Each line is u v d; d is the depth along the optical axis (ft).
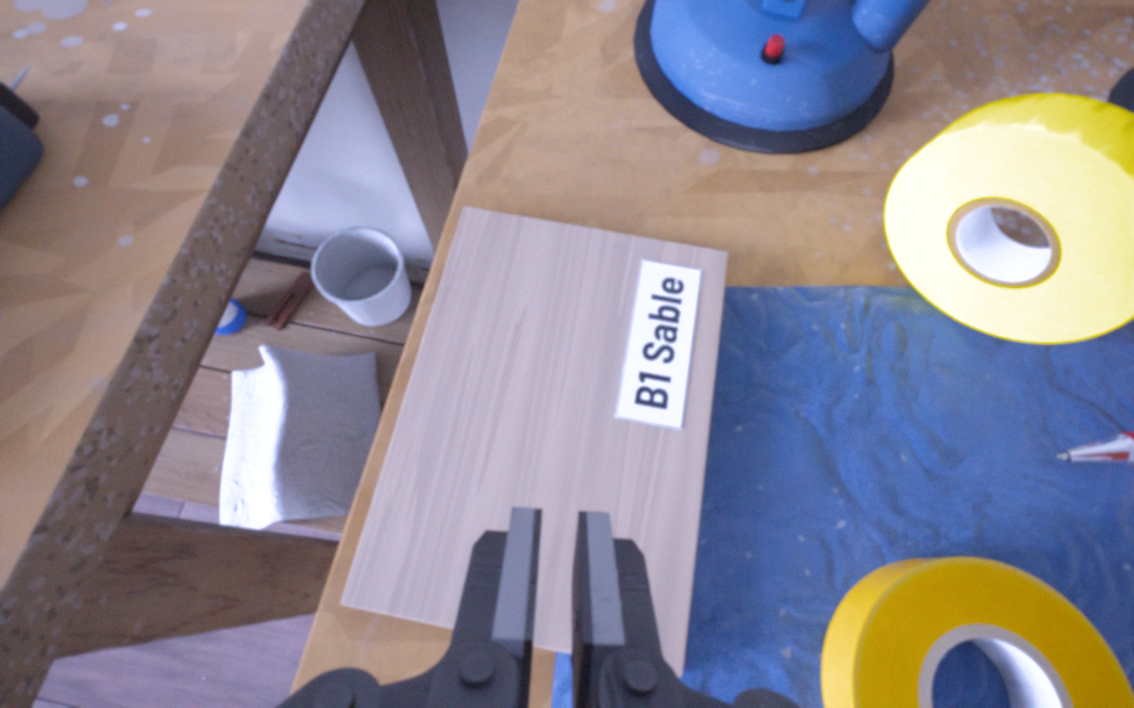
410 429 0.602
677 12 0.784
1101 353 0.684
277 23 0.759
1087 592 0.587
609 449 0.597
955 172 0.577
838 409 0.650
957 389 0.662
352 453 2.631
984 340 0.685
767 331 0.682
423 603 0.542
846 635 0.530
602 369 0.629
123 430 0.599
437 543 0.562
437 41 1.657
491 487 0.582
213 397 2.730
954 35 0.876
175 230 0.643
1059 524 0.611
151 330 0.610
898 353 0.676
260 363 2.797
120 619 0.871
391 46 1.538
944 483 0.623
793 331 0.683
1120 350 0.686
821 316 0.691
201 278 0.669
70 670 2.931
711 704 0.285
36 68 0.721
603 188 0.758
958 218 0.605
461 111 2.239
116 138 0.686
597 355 0.635
